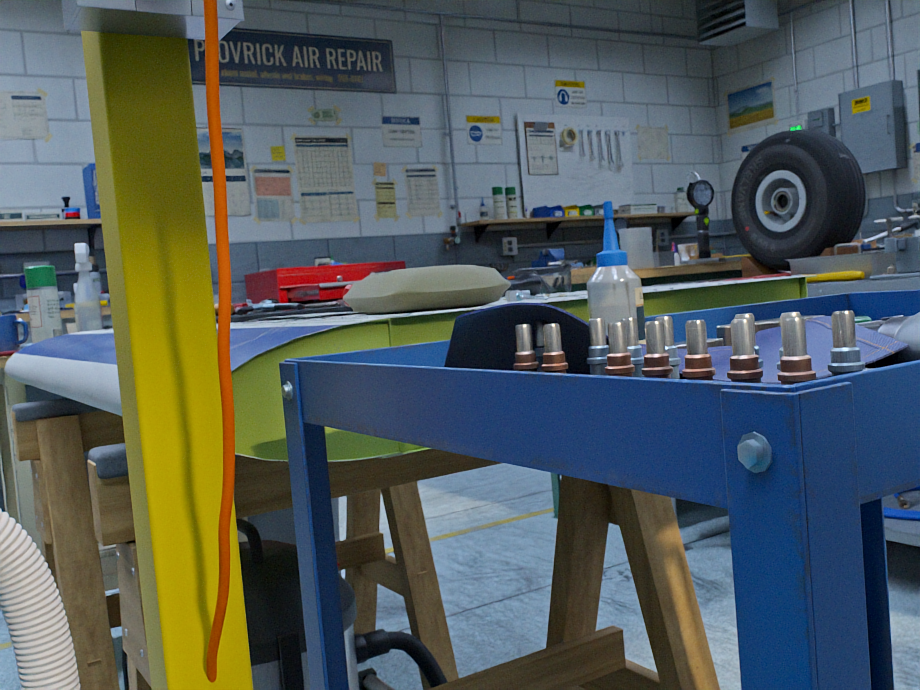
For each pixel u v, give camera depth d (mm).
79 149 4262
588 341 506
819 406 290
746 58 6196
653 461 344
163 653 631
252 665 1331
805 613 287
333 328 769
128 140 615
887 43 5306
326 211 4913
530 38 5623
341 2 4897
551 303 896
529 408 409
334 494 1120
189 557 637
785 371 337
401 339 809
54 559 1647
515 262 5569
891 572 2474
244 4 4675
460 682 1239
